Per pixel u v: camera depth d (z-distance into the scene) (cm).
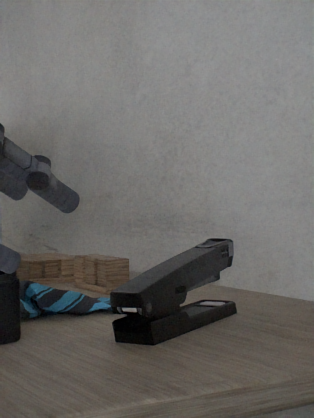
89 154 127.0
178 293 61.5
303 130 82.6
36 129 146.2
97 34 123.4
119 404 42.0
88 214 127.9
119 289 57.4
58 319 70.1
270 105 87.1
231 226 94.0
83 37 127.8
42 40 142.6
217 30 95.5
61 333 63.1
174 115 104.5
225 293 86.0
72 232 133.5
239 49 91.8
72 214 133.3
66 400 42.8
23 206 153.0
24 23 150.0
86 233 128.8
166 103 106.1
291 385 47.8
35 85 146.1
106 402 42.3
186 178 102.3
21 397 43.6
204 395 44.5
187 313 62.4
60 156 137.0
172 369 49.9
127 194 116.3
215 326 65.3
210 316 66.4
